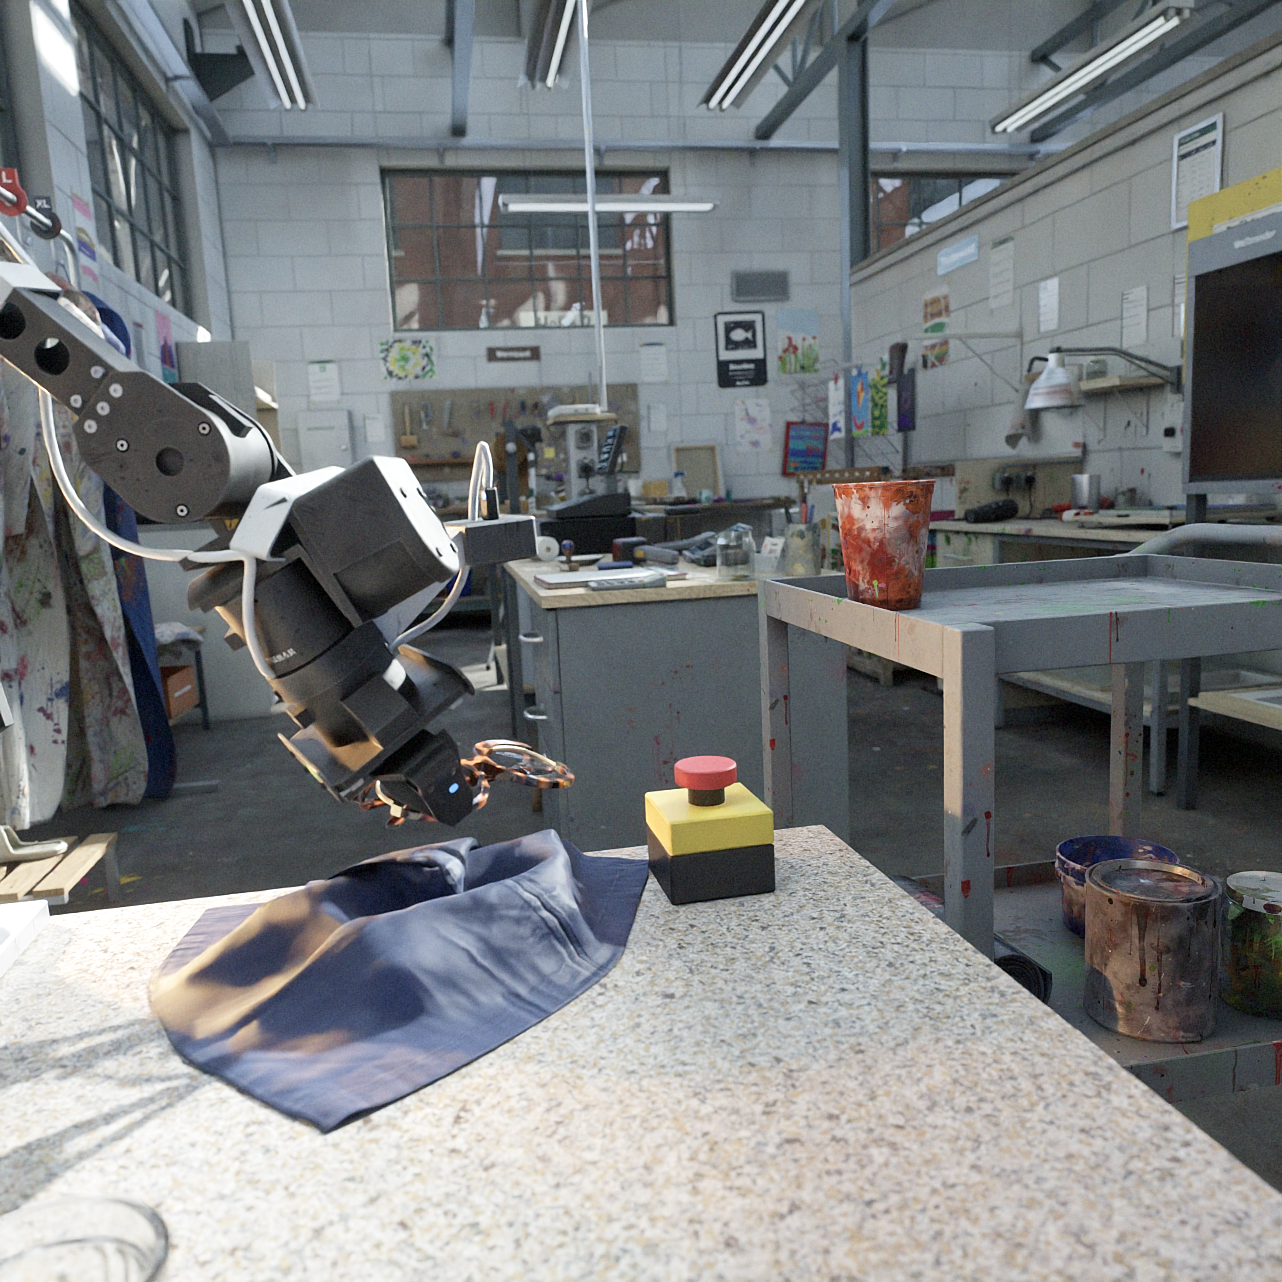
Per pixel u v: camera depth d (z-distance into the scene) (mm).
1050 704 3947
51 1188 404
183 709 4307
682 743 2141
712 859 646
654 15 7896
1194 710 2851
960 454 5316
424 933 538
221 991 548
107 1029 526
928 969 547
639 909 643
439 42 7640
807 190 8294
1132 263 3918
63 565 3048
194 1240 371
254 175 7535
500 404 8049
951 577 1100
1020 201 4615
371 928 536
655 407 8307
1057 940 1029
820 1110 429
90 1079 480
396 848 2901
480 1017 512
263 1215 382
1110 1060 455
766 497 8402
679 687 2123
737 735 2161
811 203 8314
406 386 7935
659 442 8356
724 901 649
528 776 633
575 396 8100
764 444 8517
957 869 692
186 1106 455
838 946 579
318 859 2842
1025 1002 508
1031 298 4589
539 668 2355
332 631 533
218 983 551
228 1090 466
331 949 530
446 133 7736
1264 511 3030
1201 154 3524
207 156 7264
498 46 7719
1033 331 4593
